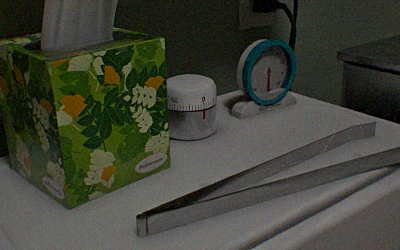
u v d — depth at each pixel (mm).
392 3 979
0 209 416
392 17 992
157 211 382
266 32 779
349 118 592
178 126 534
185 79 544
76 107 393
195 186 445
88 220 397
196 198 405
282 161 464
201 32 697
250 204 410
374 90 669
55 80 374
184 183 450
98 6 430
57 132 388
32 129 424
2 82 447
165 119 462
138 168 454
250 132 559
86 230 383
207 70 723
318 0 837
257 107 607
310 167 474
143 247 361
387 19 983
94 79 398
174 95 524
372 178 463
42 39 418
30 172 453
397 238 474
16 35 538
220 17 712
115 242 368
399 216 465
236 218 394
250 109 601
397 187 448
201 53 707
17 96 429
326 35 875
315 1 833
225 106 643
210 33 708
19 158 465
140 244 365
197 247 359
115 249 360
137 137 444
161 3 643
